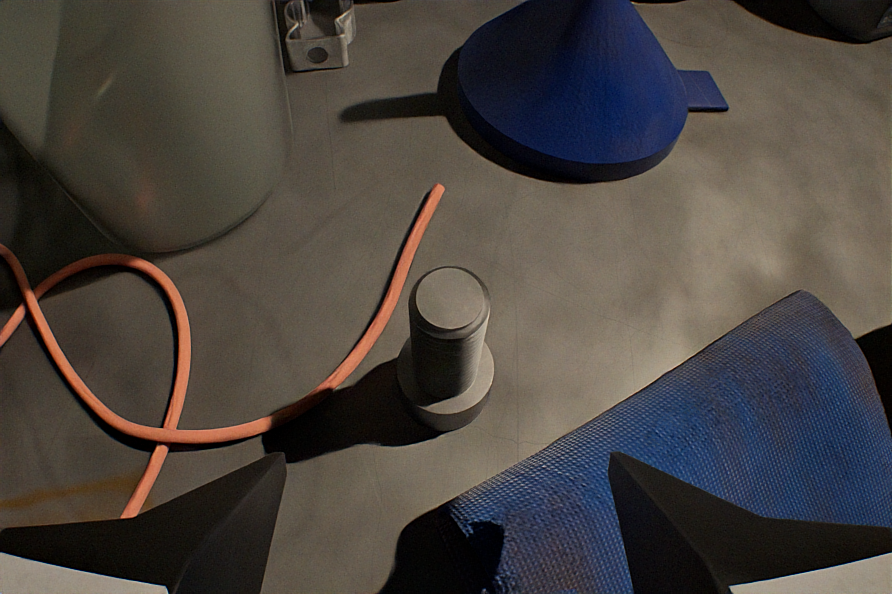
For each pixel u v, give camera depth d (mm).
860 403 175
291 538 175
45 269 219
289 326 208
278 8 295
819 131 261
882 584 61
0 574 64
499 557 151
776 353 184
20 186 240
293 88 263
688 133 254
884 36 309
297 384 198
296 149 246
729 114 262
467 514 158
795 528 80
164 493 180
